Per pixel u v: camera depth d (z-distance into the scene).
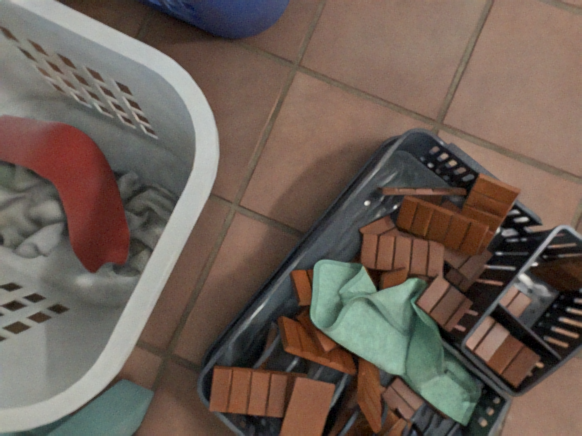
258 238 0.706
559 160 0.717
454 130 0.723
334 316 0.605
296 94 0.726
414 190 0.646
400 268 0.648
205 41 0.733
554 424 0.684
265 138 0.722
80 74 0.563
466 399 0.660
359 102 0.725
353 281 0.614
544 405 0.686
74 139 0.659
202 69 0.729
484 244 0.635
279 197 0.712
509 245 0.661
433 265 0.653
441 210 0.633
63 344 0.556
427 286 0.632
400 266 0.658
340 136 0.720
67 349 0.544
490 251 0.701
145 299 0.431
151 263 0.434
